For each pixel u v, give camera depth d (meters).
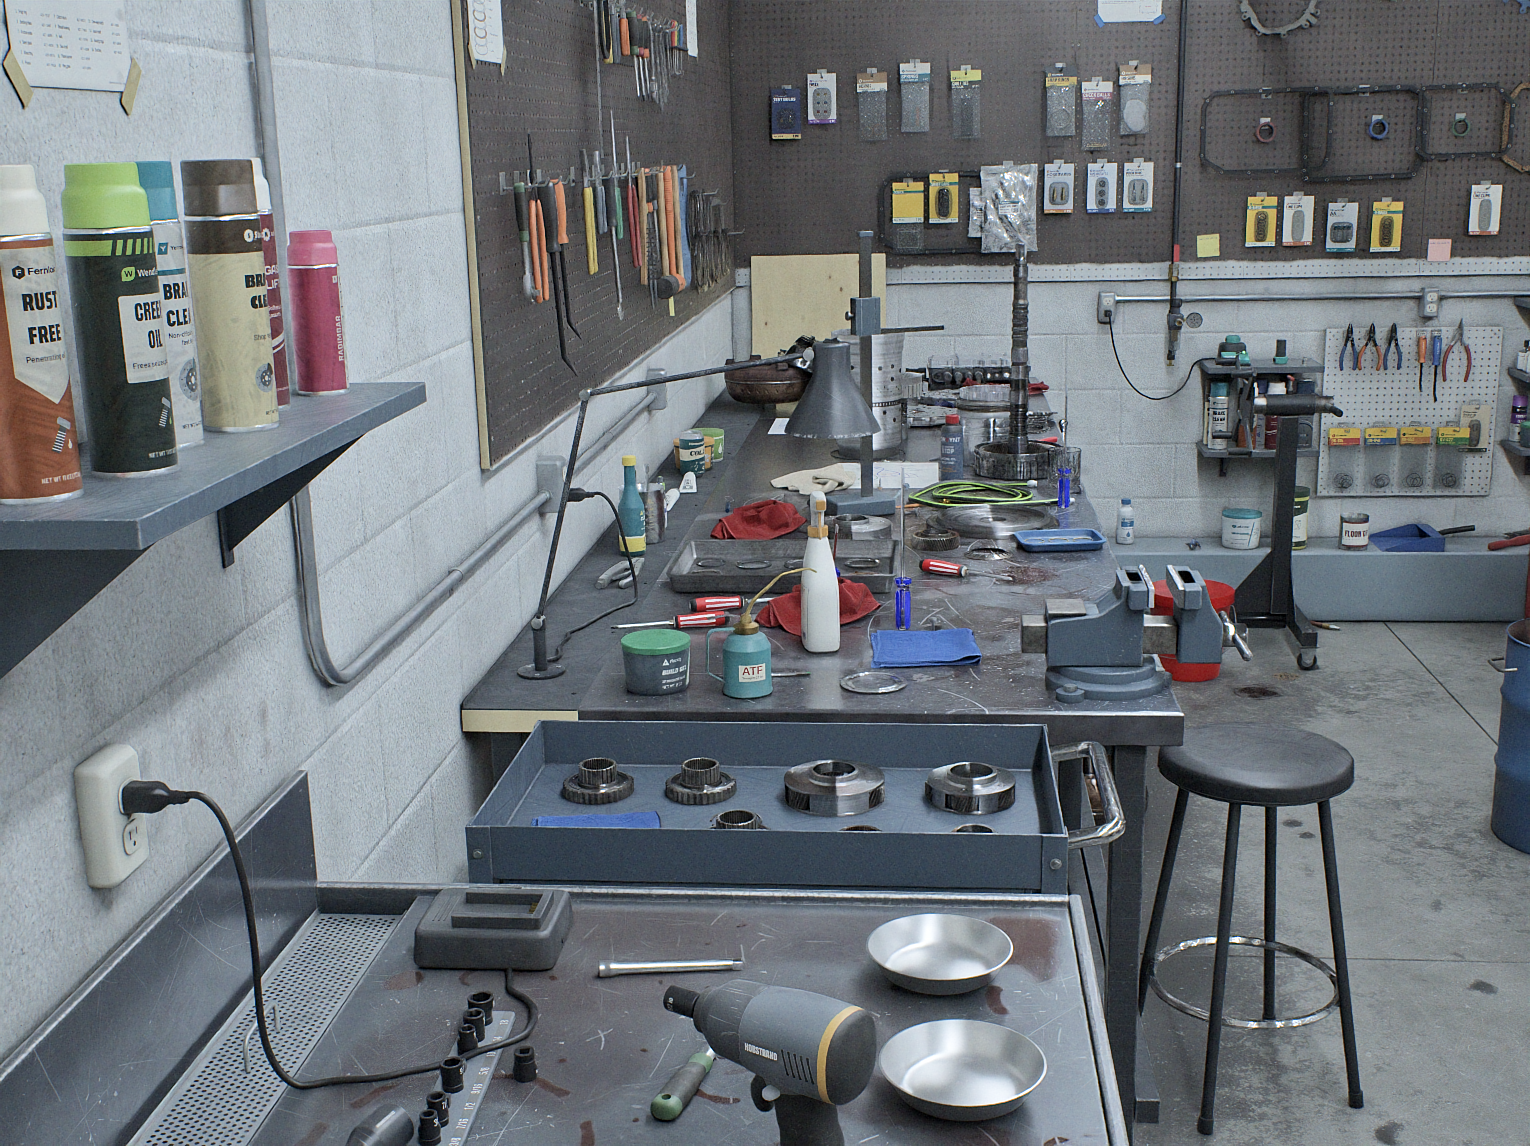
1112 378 6.335
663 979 1.800
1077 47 6.039
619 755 2.625
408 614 2.419
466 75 2.701
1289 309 6.214
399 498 2.424
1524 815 4.201
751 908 1.962
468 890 1.888
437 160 2.606
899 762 2.586
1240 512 6.265
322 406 1.700
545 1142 1.510
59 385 1.248
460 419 2.737
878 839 2.173
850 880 2.191
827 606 2.943
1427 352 6.187
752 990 1.229
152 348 1.332
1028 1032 1.676
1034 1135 1.503
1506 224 6.052
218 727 1.812
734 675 2.727
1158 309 6.257
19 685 1.417
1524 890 4.014
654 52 4.503
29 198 1.212
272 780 1.960
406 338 2.456
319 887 2.025
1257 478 6.377
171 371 1.449
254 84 1.904
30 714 1.434
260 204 1.628
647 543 3.820
